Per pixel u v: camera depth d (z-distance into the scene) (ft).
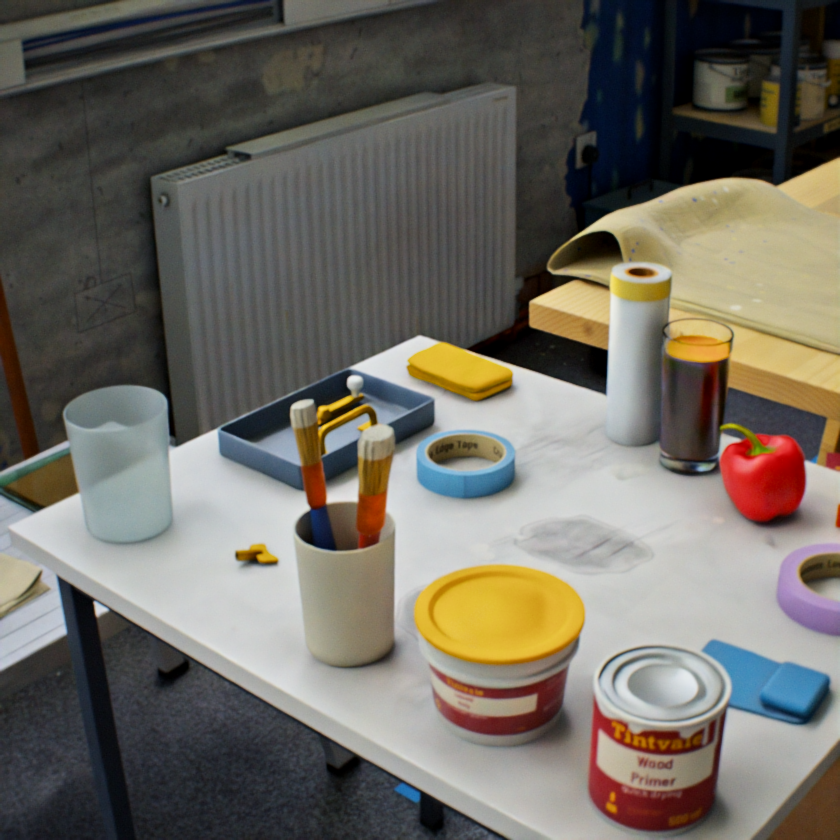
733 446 4.161
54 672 7.535
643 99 12.267
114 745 4.574
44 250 7.823
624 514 4.198
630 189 11.820
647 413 4.556
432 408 4.741
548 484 4.381
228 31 8.335
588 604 3.759
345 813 6.487
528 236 11.484
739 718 3.283
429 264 9.995
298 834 6.355
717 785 3.064
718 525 4.123
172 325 8.517
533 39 10.781
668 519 4.164
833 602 3.581
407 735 3.265
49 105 7.553
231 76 8.527
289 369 9.176
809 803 6.427
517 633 3.150
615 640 3.601
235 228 8.464
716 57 12.142
